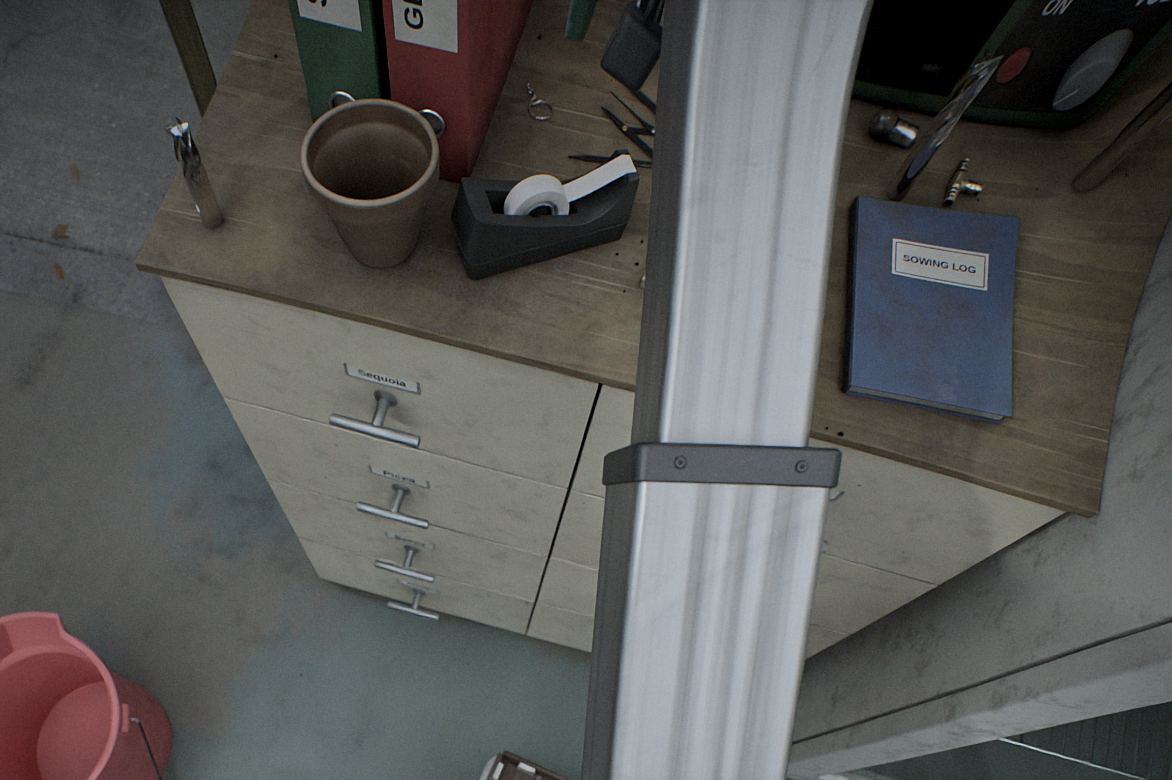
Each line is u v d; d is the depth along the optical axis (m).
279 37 0.753
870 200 0.700
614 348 0.683
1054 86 0.697
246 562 1.615
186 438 1.669
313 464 1.031
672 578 0.330
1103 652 0.669
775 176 0.297
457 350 0.709
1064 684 0.709
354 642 1.582
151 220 1.780
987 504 0.702
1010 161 0.723
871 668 1.126
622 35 0.354
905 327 0.673
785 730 0.348
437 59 0.598
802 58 0.287
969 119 0.729
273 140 0.727
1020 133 0.728
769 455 0.315
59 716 1.544
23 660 1.347
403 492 1.020
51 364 1.705
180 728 1.546
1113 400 0.675
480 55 0.622
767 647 0.338
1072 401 0.675
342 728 1.547
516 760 1.223
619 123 0.732
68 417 1.679
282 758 1.535
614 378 0.677
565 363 0.680
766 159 0.295
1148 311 0.747
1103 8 0.663
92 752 1.530
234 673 1.569
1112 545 0.692
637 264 0.698
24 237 1.776
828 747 1.196
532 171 0.720
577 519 0.967
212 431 1.673
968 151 0.726
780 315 0.311
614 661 0.350
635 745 0.351
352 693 1.561
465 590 1.350
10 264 1.761
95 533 1.627
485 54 0.637
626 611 0.336
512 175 0.719
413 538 1.182
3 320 1.729
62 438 1.670
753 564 0.328
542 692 1.562
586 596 1.215
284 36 0.753
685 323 0.312
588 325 0.687
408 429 0.871
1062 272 0.701
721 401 0.320
